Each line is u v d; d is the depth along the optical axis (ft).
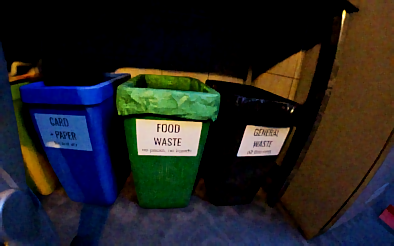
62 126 1.192
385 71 0.830
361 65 1.056
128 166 2.595
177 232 1.597
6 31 1.428
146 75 2.214
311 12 1.467
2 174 0.459
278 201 1.985
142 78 2.038
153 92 1.150
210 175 2.114
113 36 2.490
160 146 1.413
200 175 2.629
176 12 2.439
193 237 1.556
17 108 1.113
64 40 2.322
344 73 1.258
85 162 1.406
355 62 1.116
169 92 1.176
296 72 1.937
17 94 1.075
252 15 2.116
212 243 1.498
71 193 1.606
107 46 2.546
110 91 1.409
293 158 1.712
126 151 2.467
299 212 1.738
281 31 2.168
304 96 1.866
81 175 1.482
